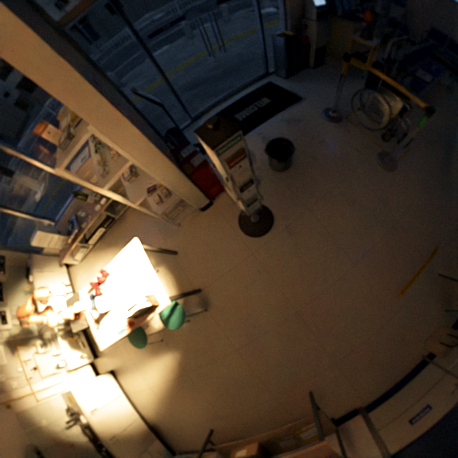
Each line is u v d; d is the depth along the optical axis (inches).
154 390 72.46
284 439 44.00
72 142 28.50
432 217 53.06
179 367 72.03
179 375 71.15
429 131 57.28
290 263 69.25
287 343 62.95
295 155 77.09
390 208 60.75
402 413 28.22
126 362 79.94
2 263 58.83
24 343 53.28
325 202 69.71
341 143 71.94
